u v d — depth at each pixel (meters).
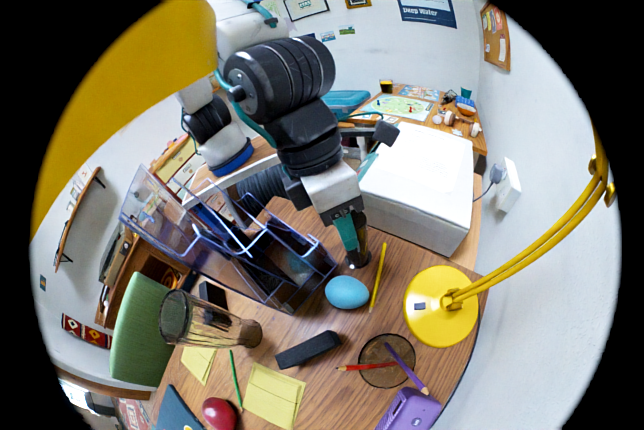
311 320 0.342
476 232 0.454
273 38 0.080
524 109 0.164
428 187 0.382
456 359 0.239
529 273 0.175
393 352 0.242
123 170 0.729
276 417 0.249
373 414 0.231
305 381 0.287
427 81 0.905
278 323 0.353
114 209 0.766
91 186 0.484
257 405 0.266
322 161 0.165
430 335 0.262
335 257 0.395
